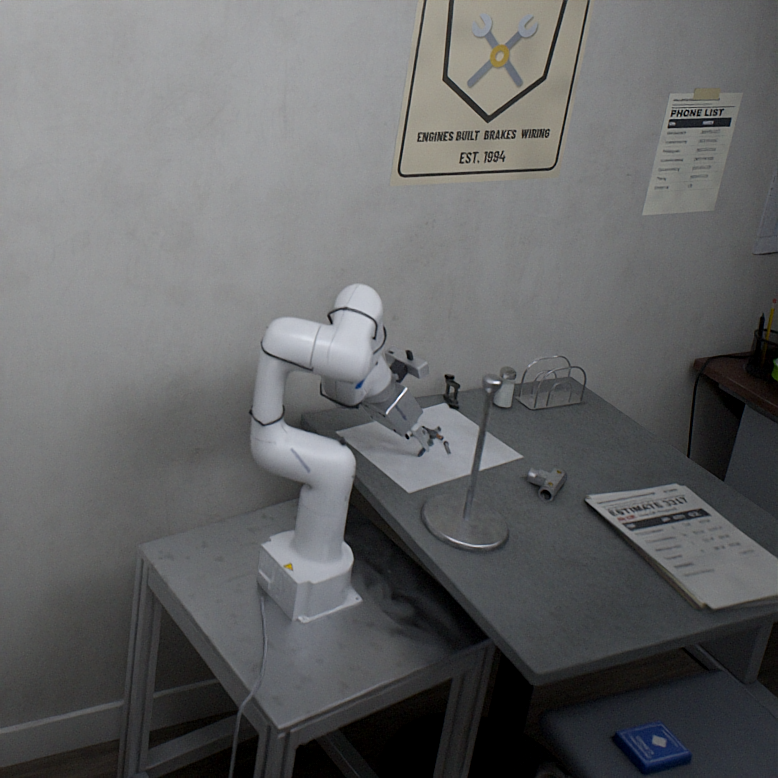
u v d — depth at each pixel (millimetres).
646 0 2096
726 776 1598
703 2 2152
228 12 1774
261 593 1726
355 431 2024
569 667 1472
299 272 1990
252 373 2022
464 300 2162
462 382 2230
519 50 2016
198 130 1821
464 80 1991
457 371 2215
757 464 2353
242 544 1843
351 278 2039
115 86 1740
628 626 1558
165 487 2029
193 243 1886
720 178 2325
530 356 2280
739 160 2331
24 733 2071
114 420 1939
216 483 2071
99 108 1742
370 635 1652
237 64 1809
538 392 2148
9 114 1688
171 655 2165
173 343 1935
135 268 1858
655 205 2277
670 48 2158
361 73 1906
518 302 2219
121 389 1924
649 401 2467
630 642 1525
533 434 2067
